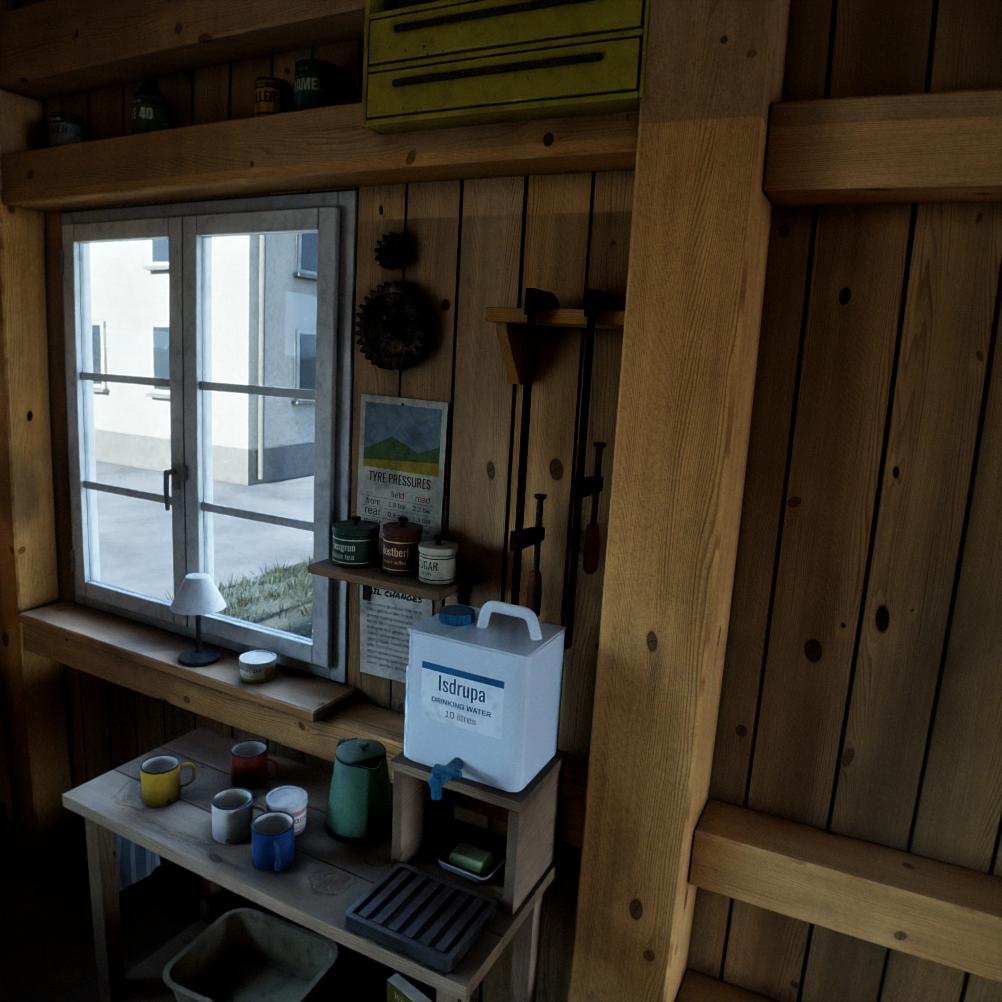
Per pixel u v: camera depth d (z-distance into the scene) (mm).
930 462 1313
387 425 1804
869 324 1329
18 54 2042
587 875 1496
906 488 1335
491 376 1672
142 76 1994
